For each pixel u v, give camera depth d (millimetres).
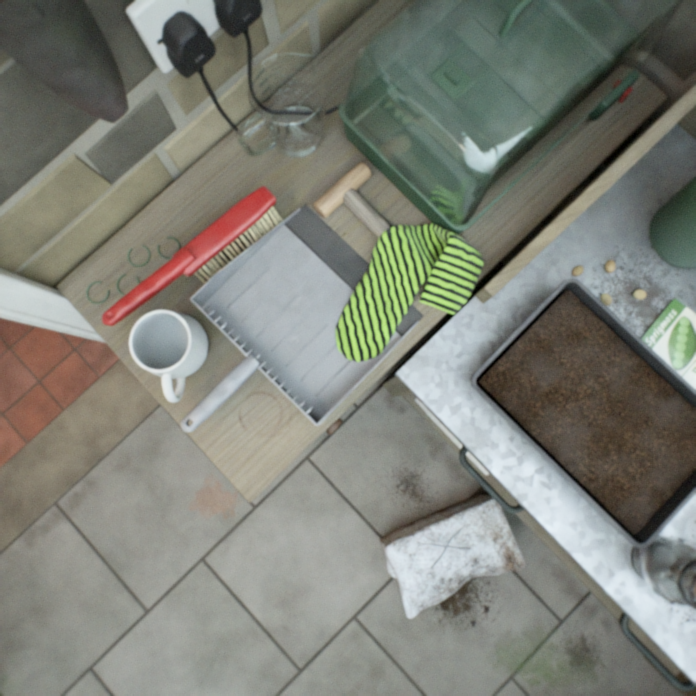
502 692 1463
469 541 1394
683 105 595
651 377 659
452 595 1494
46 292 683
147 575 1504
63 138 546
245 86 702
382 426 1557
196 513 1525
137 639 1481
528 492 677
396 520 1522
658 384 658
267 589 1499
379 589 1500
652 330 699
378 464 1543
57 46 385
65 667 1473
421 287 712
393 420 1559
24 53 380
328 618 1488
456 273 688
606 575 664
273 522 1522
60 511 1529
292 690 1464
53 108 508
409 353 1585
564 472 631
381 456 1546
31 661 1475
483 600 1494
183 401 692
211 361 699
